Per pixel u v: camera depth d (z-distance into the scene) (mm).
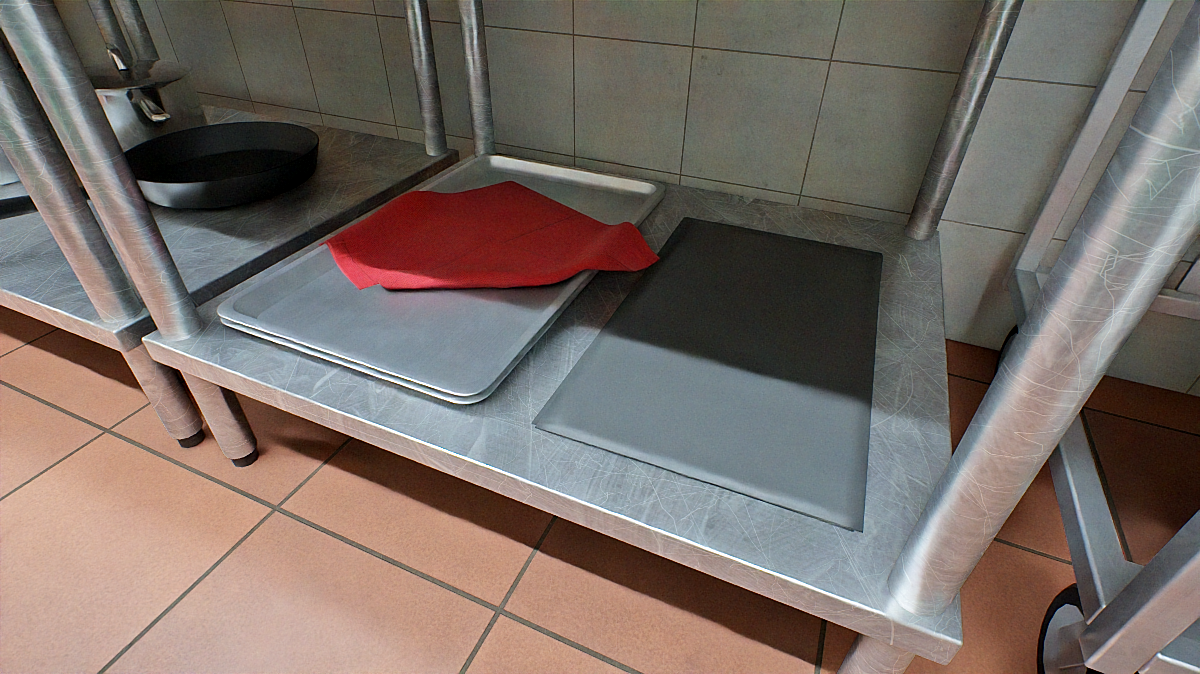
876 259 774
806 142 904
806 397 556
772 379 576
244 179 855
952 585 367
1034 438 293
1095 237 243
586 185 937
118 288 629
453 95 1110
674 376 577
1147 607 363
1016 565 645
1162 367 873
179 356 605
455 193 899
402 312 647
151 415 808
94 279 612
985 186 839
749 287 713
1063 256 259
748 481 474
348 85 1196
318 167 1014
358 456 755
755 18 842
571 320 658
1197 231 228
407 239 779
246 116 1238
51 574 619
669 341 623
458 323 632
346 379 572
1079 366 266
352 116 1235
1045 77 748
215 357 596
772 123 909
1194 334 834
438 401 549
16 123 522
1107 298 247
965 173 841
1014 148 801
